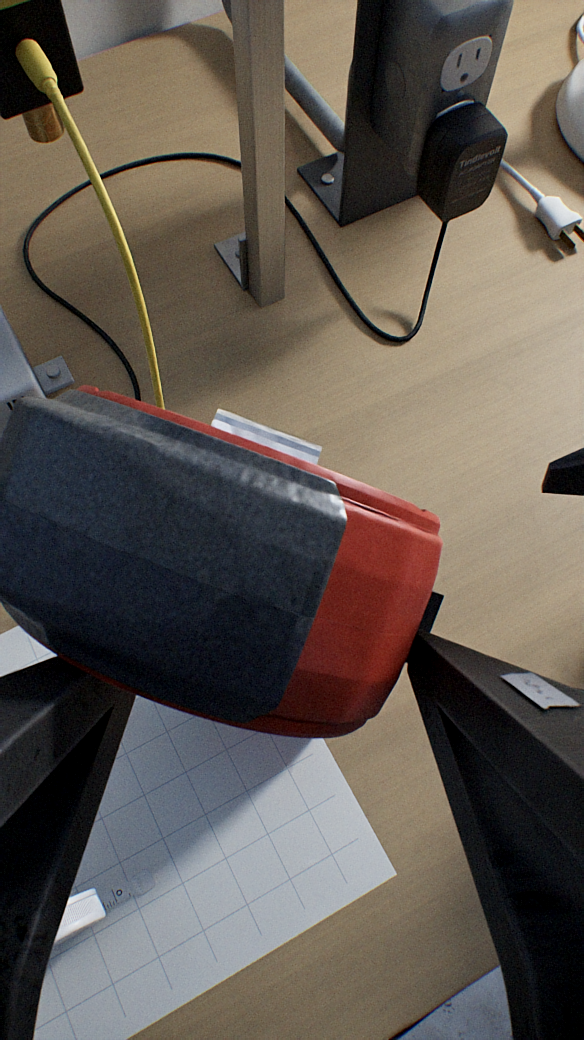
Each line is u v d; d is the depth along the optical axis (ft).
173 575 0.342
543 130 1.990
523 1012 0.310
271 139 1.348
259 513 0.341
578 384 1.650
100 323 1.741
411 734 1.343
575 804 0.258
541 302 1.747
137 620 0.344
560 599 1.444
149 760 1.330
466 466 1.569
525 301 1.749
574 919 0.321
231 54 2.141
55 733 0.330
